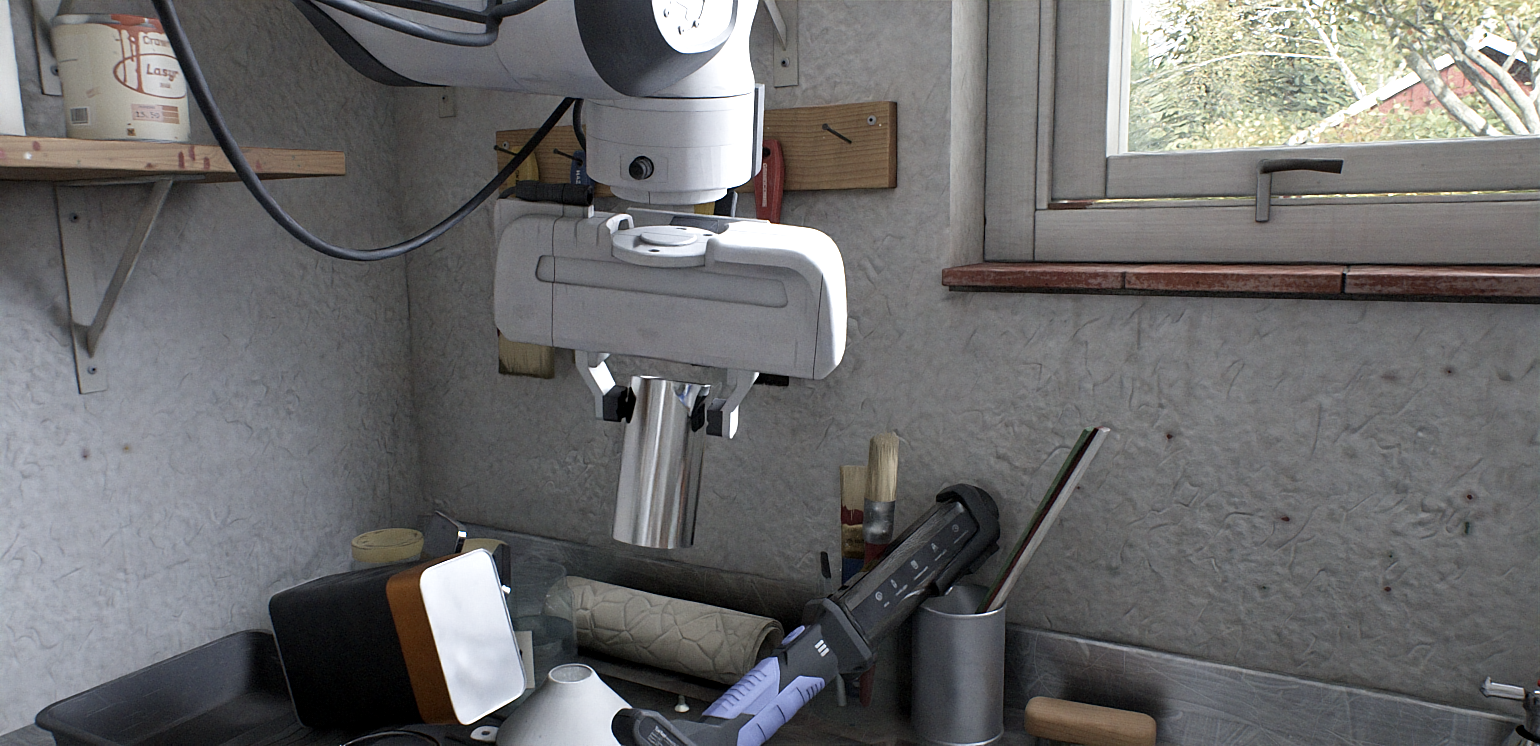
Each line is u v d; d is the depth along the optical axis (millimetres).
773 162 903
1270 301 754
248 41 1020
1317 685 762
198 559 1013
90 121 762
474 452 1194
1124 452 823
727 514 1026
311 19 459
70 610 914
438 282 1183
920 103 865
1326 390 744
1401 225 778
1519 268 720
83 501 917
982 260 945
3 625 869
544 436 1135
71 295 894
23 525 877
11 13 844
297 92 1070
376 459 1190
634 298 581
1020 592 884
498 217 598
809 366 571
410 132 1171
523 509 1168
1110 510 835
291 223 390
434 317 1195
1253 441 774
